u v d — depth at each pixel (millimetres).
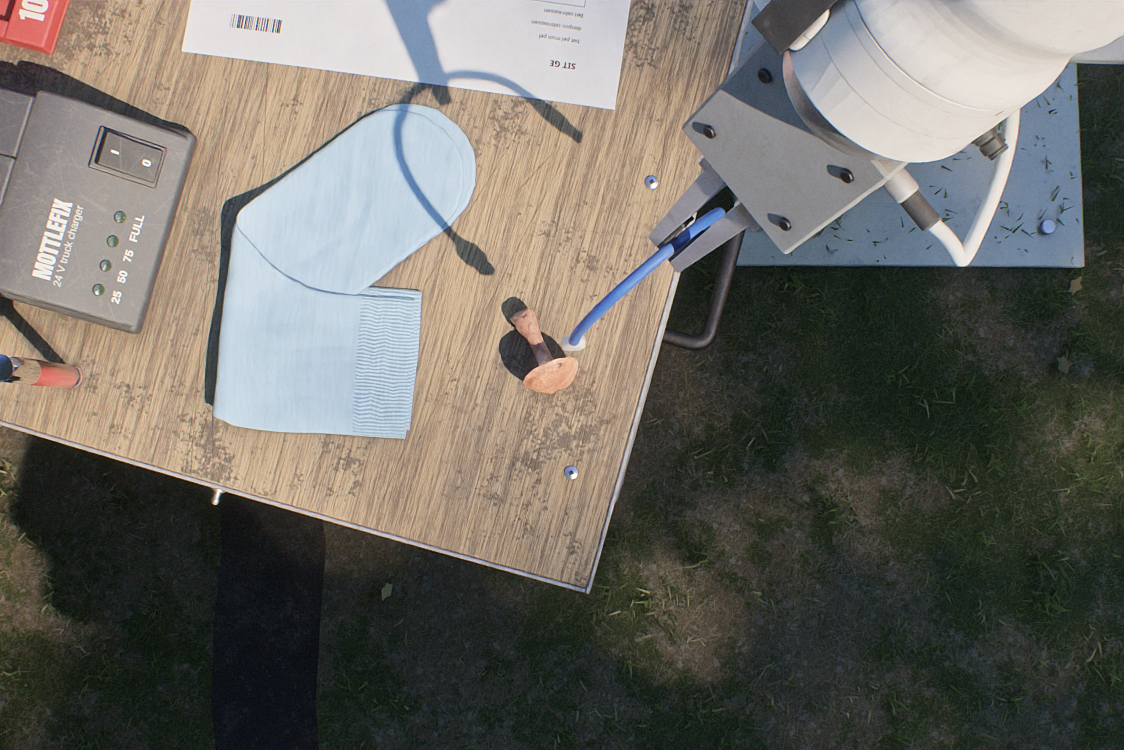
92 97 907
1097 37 397
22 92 891
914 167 1698
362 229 898
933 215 530
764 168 564
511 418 896
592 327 899
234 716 1675
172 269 901
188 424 896
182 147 887
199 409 896
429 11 909
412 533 892
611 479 894
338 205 898
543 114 906
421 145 900
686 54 908
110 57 908
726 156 579
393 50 908
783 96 528
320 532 1687
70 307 861
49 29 890
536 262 901
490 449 895
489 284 900
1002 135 482
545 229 902
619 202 903
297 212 898
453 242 902
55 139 847
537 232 902
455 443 895
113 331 899
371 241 897
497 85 907
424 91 907
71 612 1671
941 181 1697
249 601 1682
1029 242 1694
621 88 907
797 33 464
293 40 908
